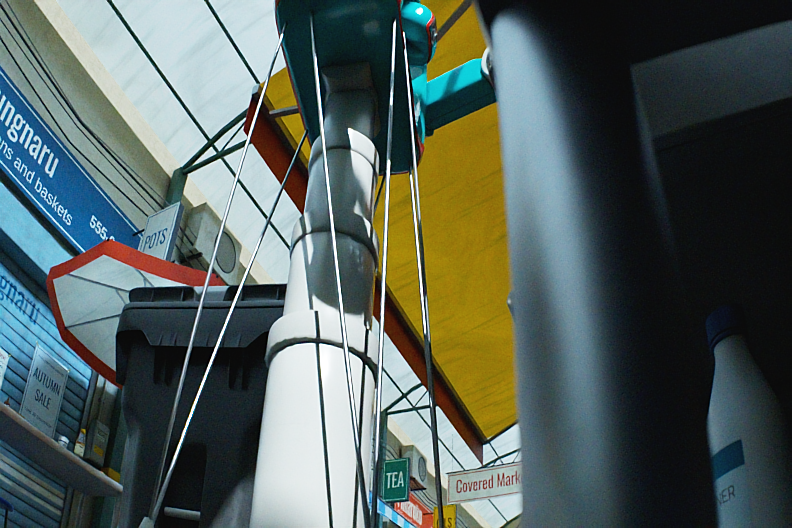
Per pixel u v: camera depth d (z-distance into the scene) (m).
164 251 5.161
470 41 2.892
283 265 8.002
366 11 0.959
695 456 0.080
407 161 1.202
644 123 0.118
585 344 0.091
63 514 4.324
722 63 0.354
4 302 4.180
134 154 5.970
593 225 0.100
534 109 0.121
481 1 0.153
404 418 11.186
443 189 3.528
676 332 0.090
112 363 4.956
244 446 1.662
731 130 0.342
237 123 6.455
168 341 1.806
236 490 1.600
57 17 5.046
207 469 1.639
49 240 4.519
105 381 5.063
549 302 0.100
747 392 0.327
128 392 1.798
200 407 1.735
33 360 4.383
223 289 1.941
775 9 0.138
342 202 0.900
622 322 0.090
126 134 5.885
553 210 0.107
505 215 3.751
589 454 0.083
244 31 5.859
